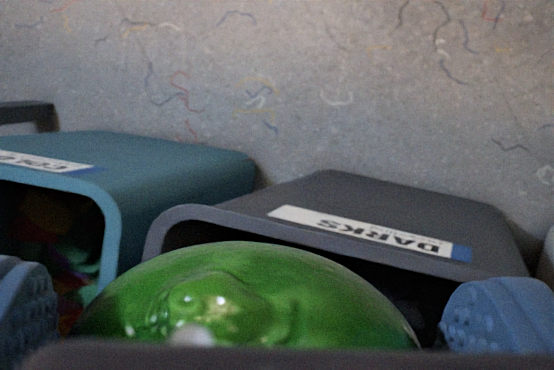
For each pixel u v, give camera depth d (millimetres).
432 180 1066
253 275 108
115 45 1149
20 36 1185
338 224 689
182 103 1137
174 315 99
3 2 1184
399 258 585
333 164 1097
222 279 104
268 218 660
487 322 101
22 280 99
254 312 100
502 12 1008
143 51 1139
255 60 1100
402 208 856
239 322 98
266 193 783
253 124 1116
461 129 1046
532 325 96
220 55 1112
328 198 827
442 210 899
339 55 1070
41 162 756
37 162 753
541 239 1042
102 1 1143
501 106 1028
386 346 108
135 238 704
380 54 1057
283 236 604
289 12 1078
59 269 1069
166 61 1133
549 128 1017
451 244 696
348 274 118
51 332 118
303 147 1103
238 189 1045
